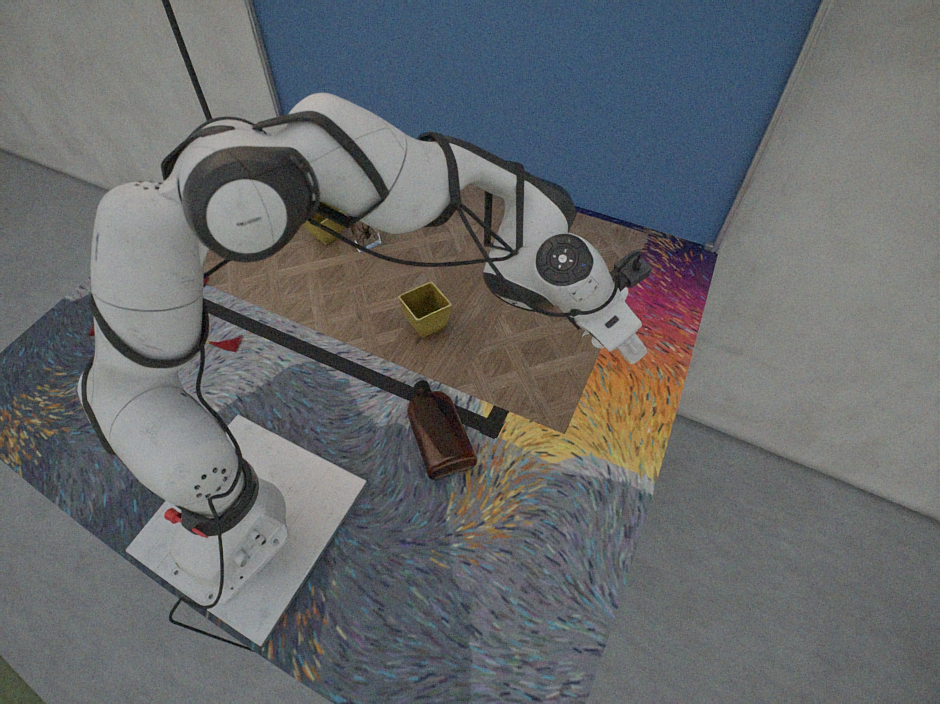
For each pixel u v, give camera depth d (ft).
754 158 3.578
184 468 1.753
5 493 6.027
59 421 3.312
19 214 9.692
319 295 4.011
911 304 4.127
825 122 3.498
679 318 3.859
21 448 3.181
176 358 1.733
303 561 2.727
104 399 1.837
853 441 5.580
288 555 2.746
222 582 2.330
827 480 6.145
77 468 3.101
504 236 2.309
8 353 3.681
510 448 3.203
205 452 1.805
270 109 6.154
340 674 2.438
